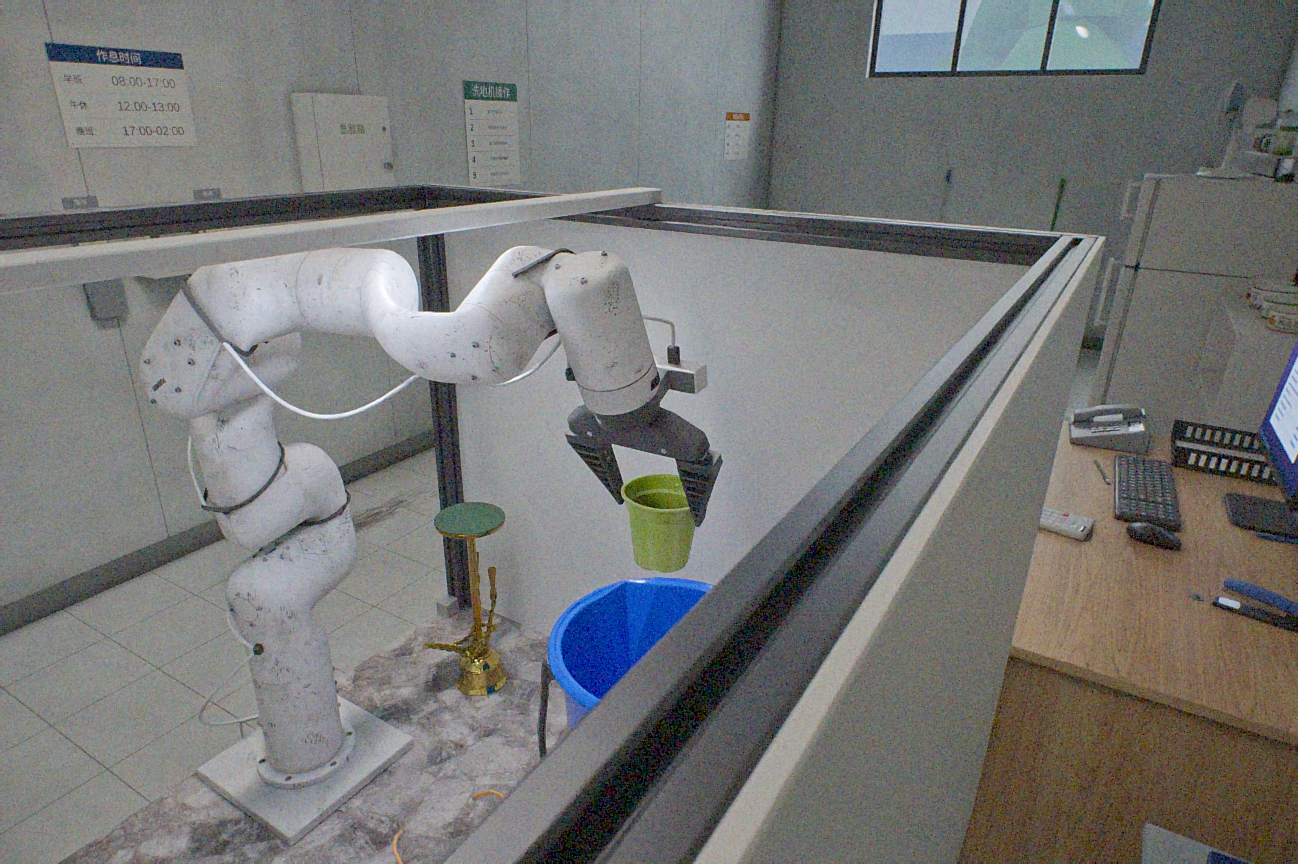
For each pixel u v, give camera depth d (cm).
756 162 691.6
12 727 222.9
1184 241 329.5
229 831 97.0
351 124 318.0
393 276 72.5
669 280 100.7
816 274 90.2
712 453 75.0
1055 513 190.4
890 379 89.4
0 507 253.8
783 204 722.0
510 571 135.1
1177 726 134.5
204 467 88.0
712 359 101.0
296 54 307.6
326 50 318.2
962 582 27.8
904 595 17.4
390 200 110.0
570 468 120.1
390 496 362.6
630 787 12.7
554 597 131.1
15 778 206.0
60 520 269.8
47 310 253.5
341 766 104.4
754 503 104.3
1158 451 232.8
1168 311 340.0
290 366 86.4
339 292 72.4
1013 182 620.3
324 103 305.8
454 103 381.7
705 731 13.0
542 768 12.2
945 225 80.4
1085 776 145.9
